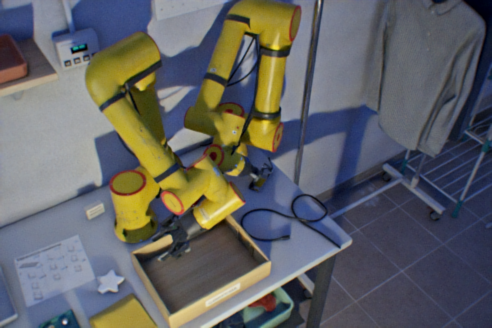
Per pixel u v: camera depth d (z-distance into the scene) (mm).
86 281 1524
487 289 2434
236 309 1479
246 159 1657
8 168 1566
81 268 1560
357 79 2364
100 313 1422
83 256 1594
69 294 1490
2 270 1550
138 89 1409
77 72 1507
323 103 2321
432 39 1971
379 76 2270
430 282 2459
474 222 2757
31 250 1609
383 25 2141
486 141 2413
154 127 1514
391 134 2342
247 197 1802
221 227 1687
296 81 2117
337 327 2269
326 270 1774
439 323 2293
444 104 2022
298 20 1614
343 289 2421
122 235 1622
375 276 2480
